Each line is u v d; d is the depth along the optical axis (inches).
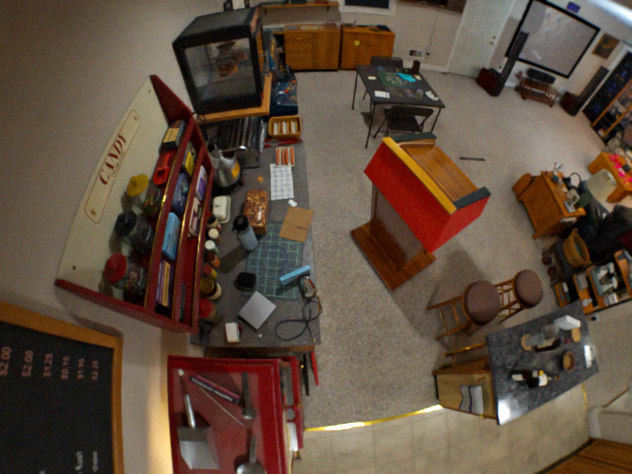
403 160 52.86
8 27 8.27
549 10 101.80
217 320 47.91
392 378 73.61
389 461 59.34
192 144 42.63
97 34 17.89
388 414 67.67
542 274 88.44
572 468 40.77
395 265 88.42
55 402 11.92
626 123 120.40
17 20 8.74
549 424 57.31
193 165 43.17
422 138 61.10
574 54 125.89
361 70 108.31
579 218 83.09
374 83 102.44
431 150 65.19
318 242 97.07
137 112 28.83
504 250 94.69
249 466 21.73
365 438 63.96
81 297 18.42
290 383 40.77
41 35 11.23
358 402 70.19
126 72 25.04
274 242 57.15
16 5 8.22
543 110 157.90
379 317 83.76
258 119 71.05
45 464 8.81
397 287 86.50
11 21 8.32
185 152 40.81
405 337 80.11
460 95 151.43
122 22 21.47
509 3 106.76
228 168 56.55
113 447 16.06
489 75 147.07
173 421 23.85
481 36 135.00
